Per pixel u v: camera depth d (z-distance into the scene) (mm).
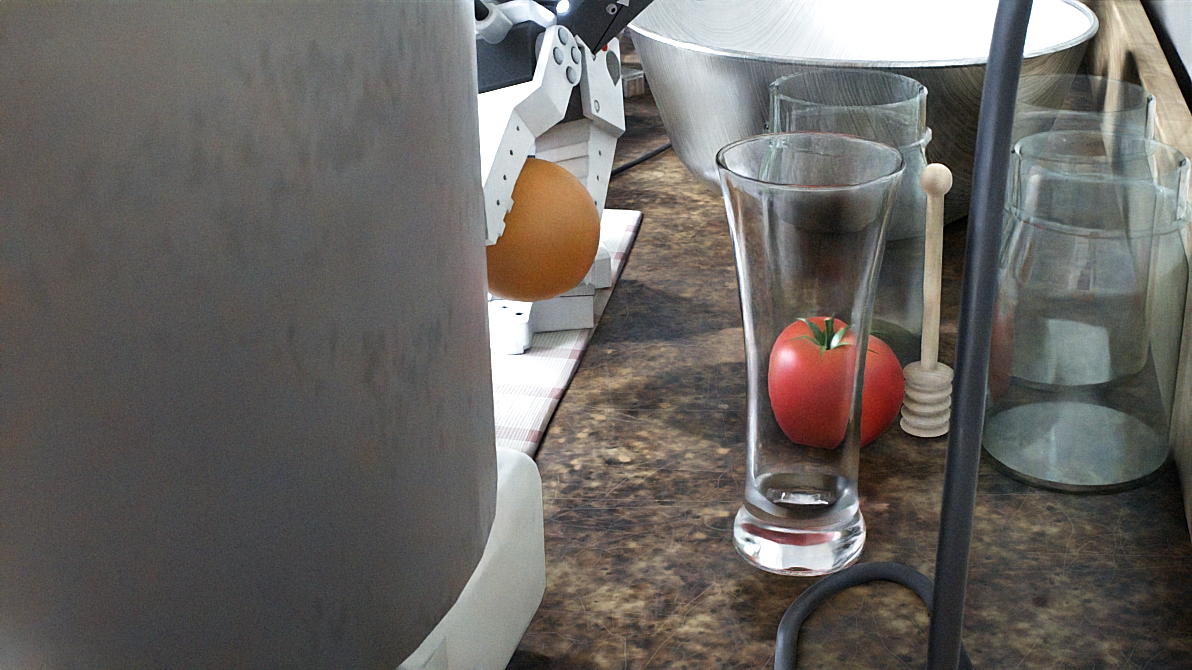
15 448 257
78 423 263
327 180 292
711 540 585
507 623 476
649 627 534
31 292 251
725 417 676
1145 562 560
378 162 305
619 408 687
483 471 382
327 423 305
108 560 274
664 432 665
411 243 322
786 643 511
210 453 283
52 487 263
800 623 526
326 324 299
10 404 255
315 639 315
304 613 311
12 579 264
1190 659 505
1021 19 294
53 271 253
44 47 241
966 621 531
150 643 284
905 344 741
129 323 264
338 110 291
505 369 720
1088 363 716
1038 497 606
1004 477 621
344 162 296
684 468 636
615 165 1001
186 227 268
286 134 280
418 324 330
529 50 573
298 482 302
